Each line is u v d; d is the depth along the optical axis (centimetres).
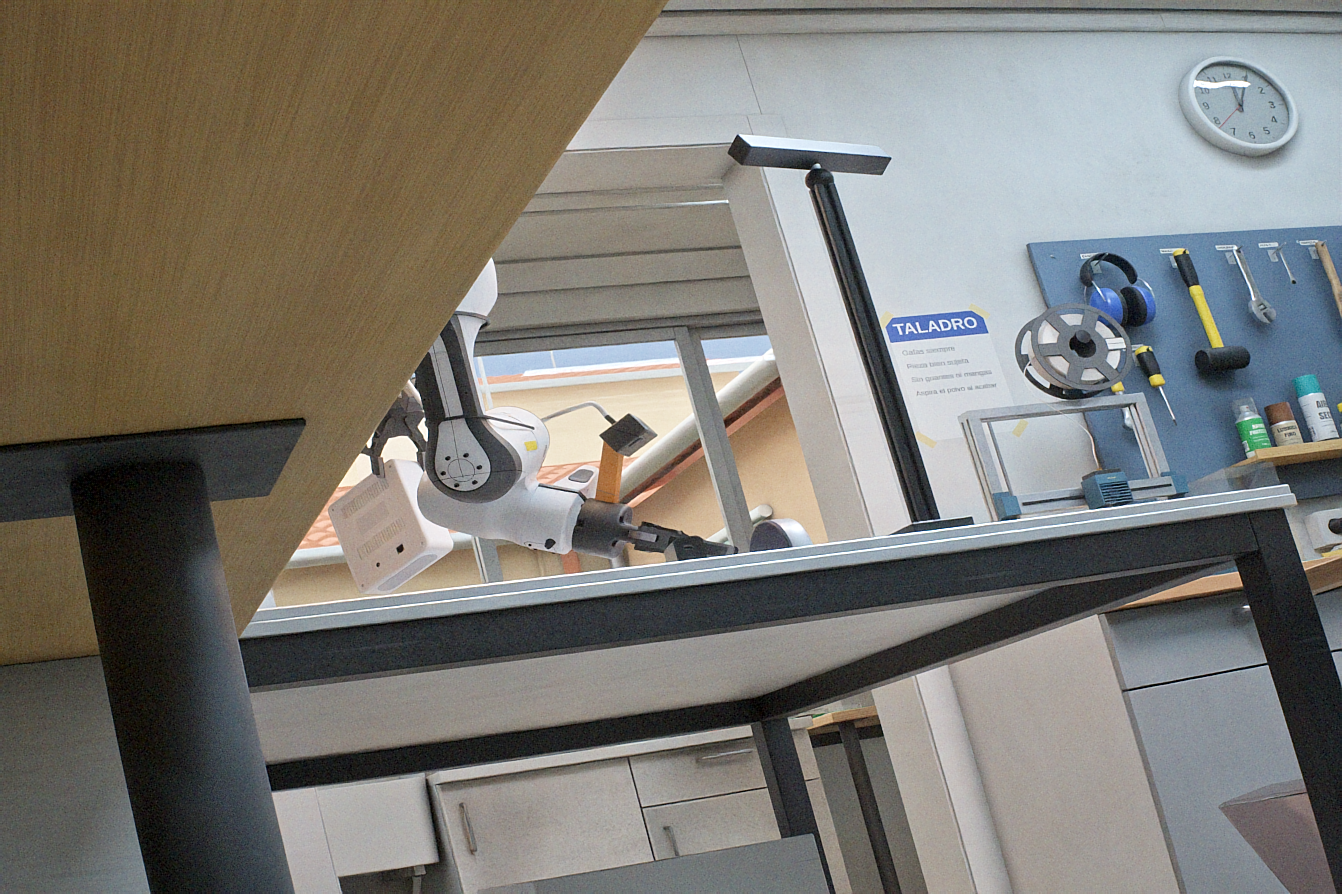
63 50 29.8
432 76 33.6
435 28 31.7
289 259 41.7
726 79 380.9
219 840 52.1
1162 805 286.8
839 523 363.5
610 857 440.5
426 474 220.5
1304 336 395.5
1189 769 290.4
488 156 37.9
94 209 36.7
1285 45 430.7
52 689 90.4
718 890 198.5
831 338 364.3
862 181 380.9
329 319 46.4
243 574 77.2
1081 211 394.0
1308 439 385.7
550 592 156.3
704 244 560.3
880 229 377.8
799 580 164.6
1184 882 283.0
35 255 38.5
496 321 544.9
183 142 34.4
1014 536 171.5
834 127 383.9
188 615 54.4
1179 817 286.8
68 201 36.1
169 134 33.9
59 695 90.4
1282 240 403.6
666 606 160.0
